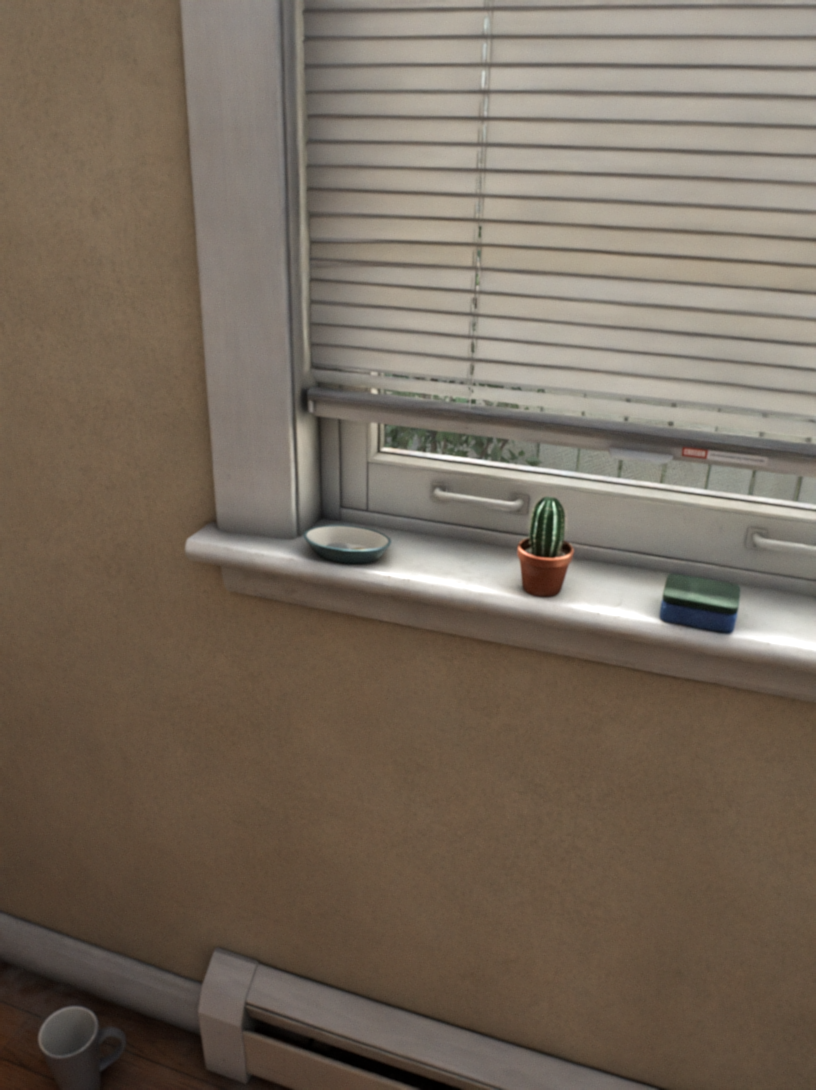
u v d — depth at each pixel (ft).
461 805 3.464
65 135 2.893
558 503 2.732
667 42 2.294
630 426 2.706
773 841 3.060
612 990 3.590
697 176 2.393
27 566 3.743
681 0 2.250
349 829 3.720
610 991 3.596
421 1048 3.962
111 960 4.666
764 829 3.052
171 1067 4.461
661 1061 3.663
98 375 3.231
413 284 2.789
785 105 2.264
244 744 3.727
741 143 2.335
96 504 3.478
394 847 3.675
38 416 3.401
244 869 4.050
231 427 3.054
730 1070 3.556
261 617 3.424
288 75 2.589
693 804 3.108
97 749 4.062
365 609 3.174
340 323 2.923
